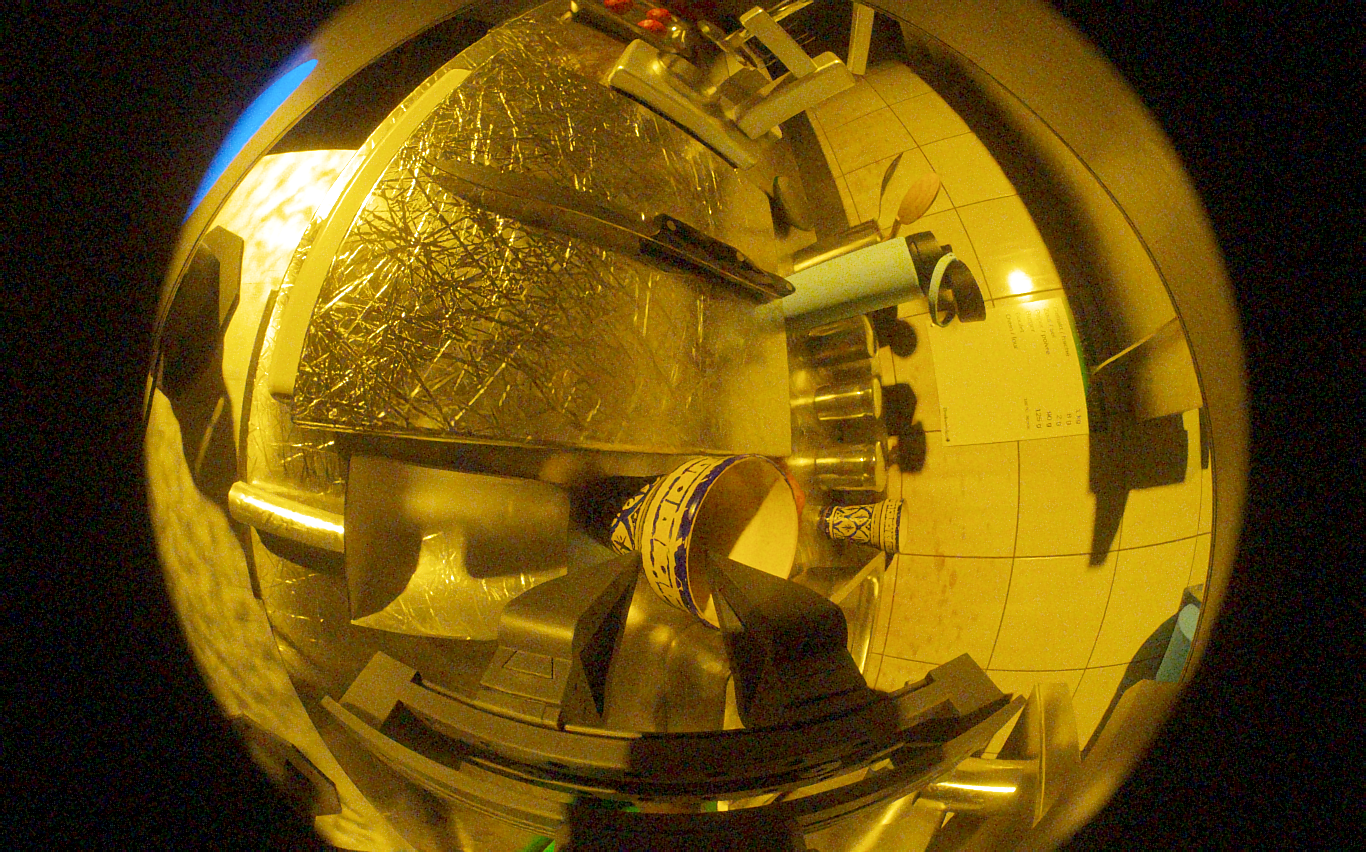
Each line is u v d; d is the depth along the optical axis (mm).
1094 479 191
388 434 70
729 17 536
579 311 122
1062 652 161
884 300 282
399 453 121
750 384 198
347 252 52
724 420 178
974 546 333
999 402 324
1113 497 159
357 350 61
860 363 487
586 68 196
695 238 154
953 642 317
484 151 85
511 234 100
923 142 360
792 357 406
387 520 109
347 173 68
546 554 161
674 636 236
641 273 145
